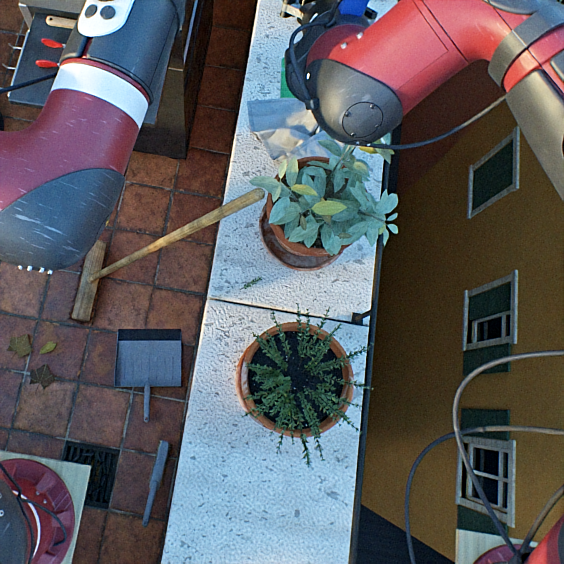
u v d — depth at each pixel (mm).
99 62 473
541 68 422
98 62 470
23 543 643
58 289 2104
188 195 2222
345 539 934
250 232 1082
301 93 625
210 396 994
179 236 1234
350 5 583
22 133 465
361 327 1036
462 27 448
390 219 796
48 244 449
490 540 928
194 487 951
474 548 924
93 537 1870
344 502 950
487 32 440
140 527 1882
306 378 869
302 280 1057
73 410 1984
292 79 614
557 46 414
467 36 451
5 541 609
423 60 470
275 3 1232
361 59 492
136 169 2249
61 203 444
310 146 1088
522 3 422
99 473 1926
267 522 939
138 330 2065
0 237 442
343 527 939
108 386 2010
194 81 1962
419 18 461
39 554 862
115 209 2198
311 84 539
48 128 460
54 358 2032
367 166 886
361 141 524
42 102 1361
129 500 1905
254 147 1133
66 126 458
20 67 1387
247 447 971
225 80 2372
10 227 437
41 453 1941
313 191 789
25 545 652
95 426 1969
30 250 449
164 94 1719
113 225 2181
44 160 447
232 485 954
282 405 795
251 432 979
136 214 2194
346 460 969
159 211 2200
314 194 787
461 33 451
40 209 438
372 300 944
